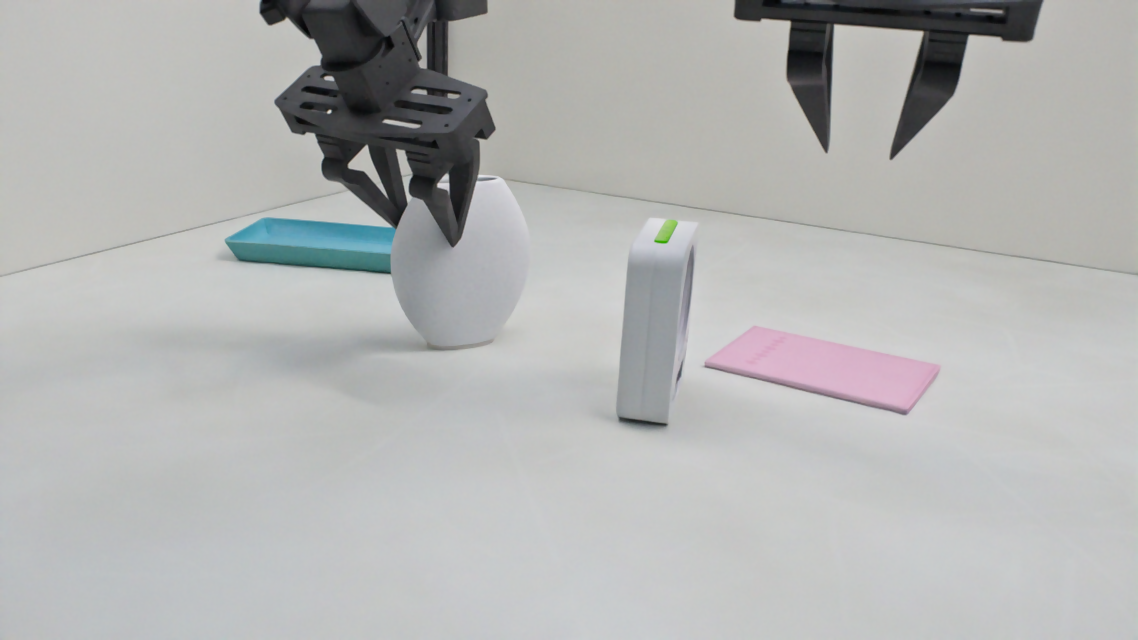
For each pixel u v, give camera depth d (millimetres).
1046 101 1032
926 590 485
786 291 930
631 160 1259
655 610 461
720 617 458
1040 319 885
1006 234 1082
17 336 743
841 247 1089
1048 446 642
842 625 456
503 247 743
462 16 671
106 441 593
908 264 1036
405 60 650
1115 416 692
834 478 589
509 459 594
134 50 946
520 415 652
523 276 765
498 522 527
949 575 498
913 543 525
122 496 535
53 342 735
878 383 716
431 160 640
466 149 622
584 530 523
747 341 785
